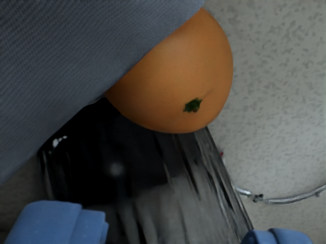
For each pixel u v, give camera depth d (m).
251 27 0.211
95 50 0.102
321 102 0.281
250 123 0.263
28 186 0.217
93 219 0.063
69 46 0.098
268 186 0.326
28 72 0.099
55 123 0.114
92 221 0.062
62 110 0.111
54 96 0.106
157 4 0.099
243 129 0.264
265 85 0.245
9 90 0.100
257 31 0.214
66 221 0.060
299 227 0.406
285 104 0.266
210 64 0.155
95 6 0.093
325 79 0.266
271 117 0.268
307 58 0.245
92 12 0.094
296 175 0.334
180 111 0.154
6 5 0.087
